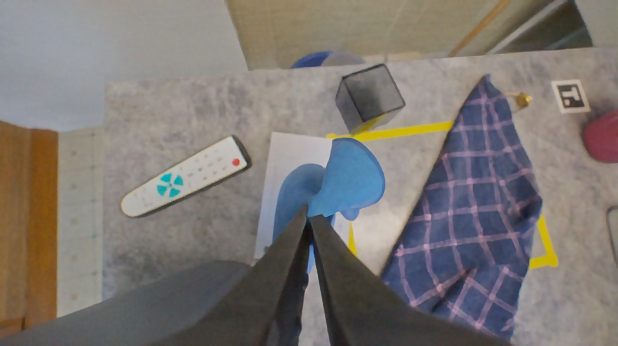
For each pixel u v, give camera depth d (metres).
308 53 1.064
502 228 0.399
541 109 0.476
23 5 0.508
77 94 0.820
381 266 0.379
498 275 0.386
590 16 0.813
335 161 0.118
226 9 0.626
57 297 0.927
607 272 0.424
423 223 0.378
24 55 0.626
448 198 0.393
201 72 0.852
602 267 0.425
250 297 0.055
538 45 1.368
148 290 0.187
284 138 0.401
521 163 0.438
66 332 0.112
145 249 0.344
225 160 0.361
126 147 0.368
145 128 0.377
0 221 0.953
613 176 0.466
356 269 0.062
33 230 0.955
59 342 0.103
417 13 0.945
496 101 0.446
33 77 0.705
